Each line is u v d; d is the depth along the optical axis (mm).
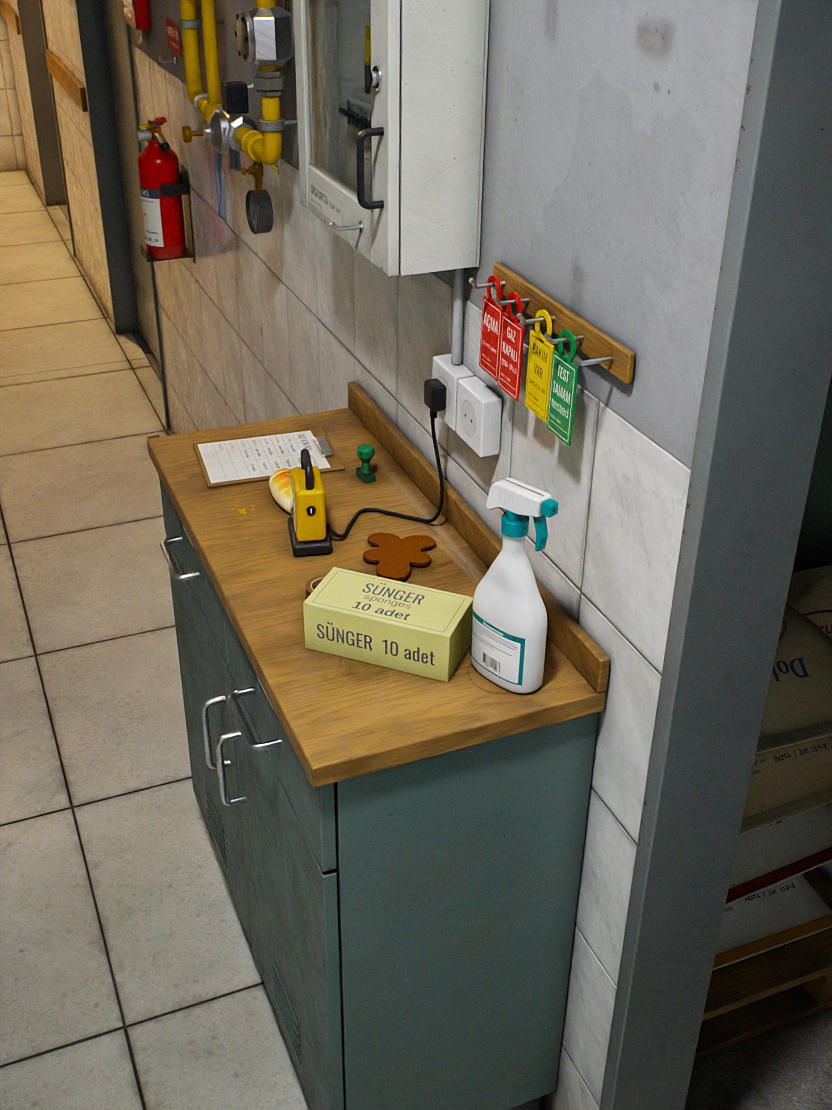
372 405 2116
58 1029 2134
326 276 2262
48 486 3869
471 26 1468
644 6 1175
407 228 1563
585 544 1497
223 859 2259
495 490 1411
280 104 2334
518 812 1570
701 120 1125
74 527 3647
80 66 4610
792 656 1886
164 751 2774
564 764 1560
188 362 3695
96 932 2321
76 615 3244
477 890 1614
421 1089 1783
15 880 2432
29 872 2451
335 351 2296
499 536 1737
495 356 1573
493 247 1583
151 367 4720
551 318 1435
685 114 1146
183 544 2019
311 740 1419
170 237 3249
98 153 4652
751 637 1351
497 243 1570
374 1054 1699
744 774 1468
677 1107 1798
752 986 2077
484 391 1655
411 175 1530
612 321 1340
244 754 1848
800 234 1107
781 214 1088
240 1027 2142
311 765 1383
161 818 2588
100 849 2508
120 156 4652
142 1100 2018
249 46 2034
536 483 1592
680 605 1300
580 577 1525
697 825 1481
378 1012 1657
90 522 3674
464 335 1720
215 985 2218
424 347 1871
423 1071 1763
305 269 2378
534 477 1594
